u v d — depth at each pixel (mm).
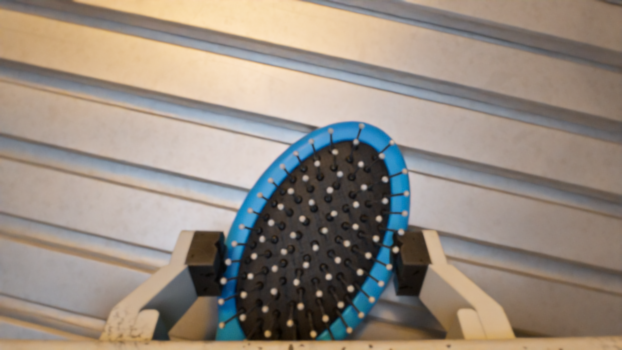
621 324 161
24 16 171
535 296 162
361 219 146
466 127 169
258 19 173
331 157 151
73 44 170
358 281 146
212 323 159
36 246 161
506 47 173
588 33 175
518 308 161
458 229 164
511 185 179
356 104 169
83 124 167
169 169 165
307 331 144
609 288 175
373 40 173
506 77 172
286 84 170
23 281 159
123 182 176
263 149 167
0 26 171
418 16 182
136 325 105
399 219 151
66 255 161
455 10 175
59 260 160
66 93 180
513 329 161
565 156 168
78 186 164
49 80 181
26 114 167
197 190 176
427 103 170
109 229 162
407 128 169
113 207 163
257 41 172
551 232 165
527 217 165
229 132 167
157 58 170
